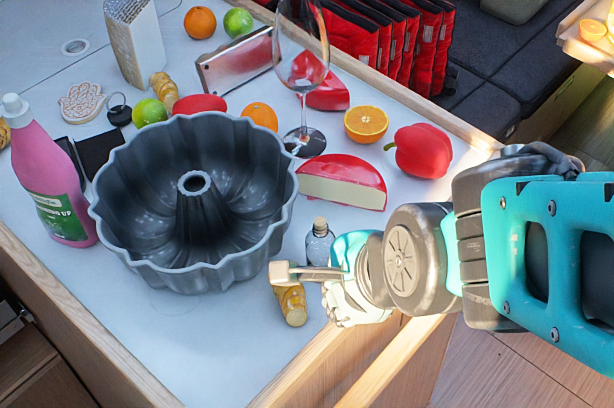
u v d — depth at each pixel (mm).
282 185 806
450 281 351
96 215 691
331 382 804
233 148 831
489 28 1933
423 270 357
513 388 1708
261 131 792
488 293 300
